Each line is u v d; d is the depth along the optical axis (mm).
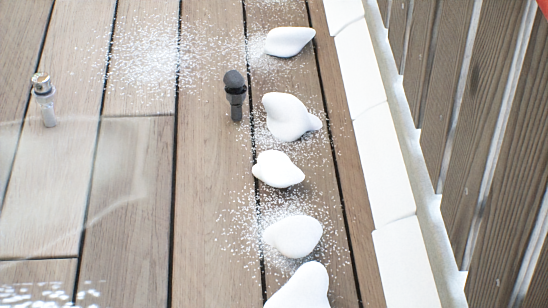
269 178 1201
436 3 1055
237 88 1304
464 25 934
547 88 700
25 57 1482
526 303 767
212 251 1138
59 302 1070
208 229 1169
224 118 1356
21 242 1147
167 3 1622
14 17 1581
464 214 959
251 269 1115
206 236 1159
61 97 1394
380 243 1145
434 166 1090
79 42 1518
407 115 1247
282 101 1319
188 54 1492
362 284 1097
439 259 1036
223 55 1491
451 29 987
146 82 1428
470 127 924
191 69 1458
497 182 838
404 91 1257
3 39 1525
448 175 1023
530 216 749
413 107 1200
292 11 1604
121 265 1118
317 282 1041
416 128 1194
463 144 953
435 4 1058
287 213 1194
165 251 1138
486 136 868
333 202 1212
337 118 1359
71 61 1473
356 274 1119
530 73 737
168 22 1571
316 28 1560
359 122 1337
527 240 760
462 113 953
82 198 1213
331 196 1221
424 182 1137
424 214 1104
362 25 1500
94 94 1401
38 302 1068
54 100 1388
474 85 904
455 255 1003
